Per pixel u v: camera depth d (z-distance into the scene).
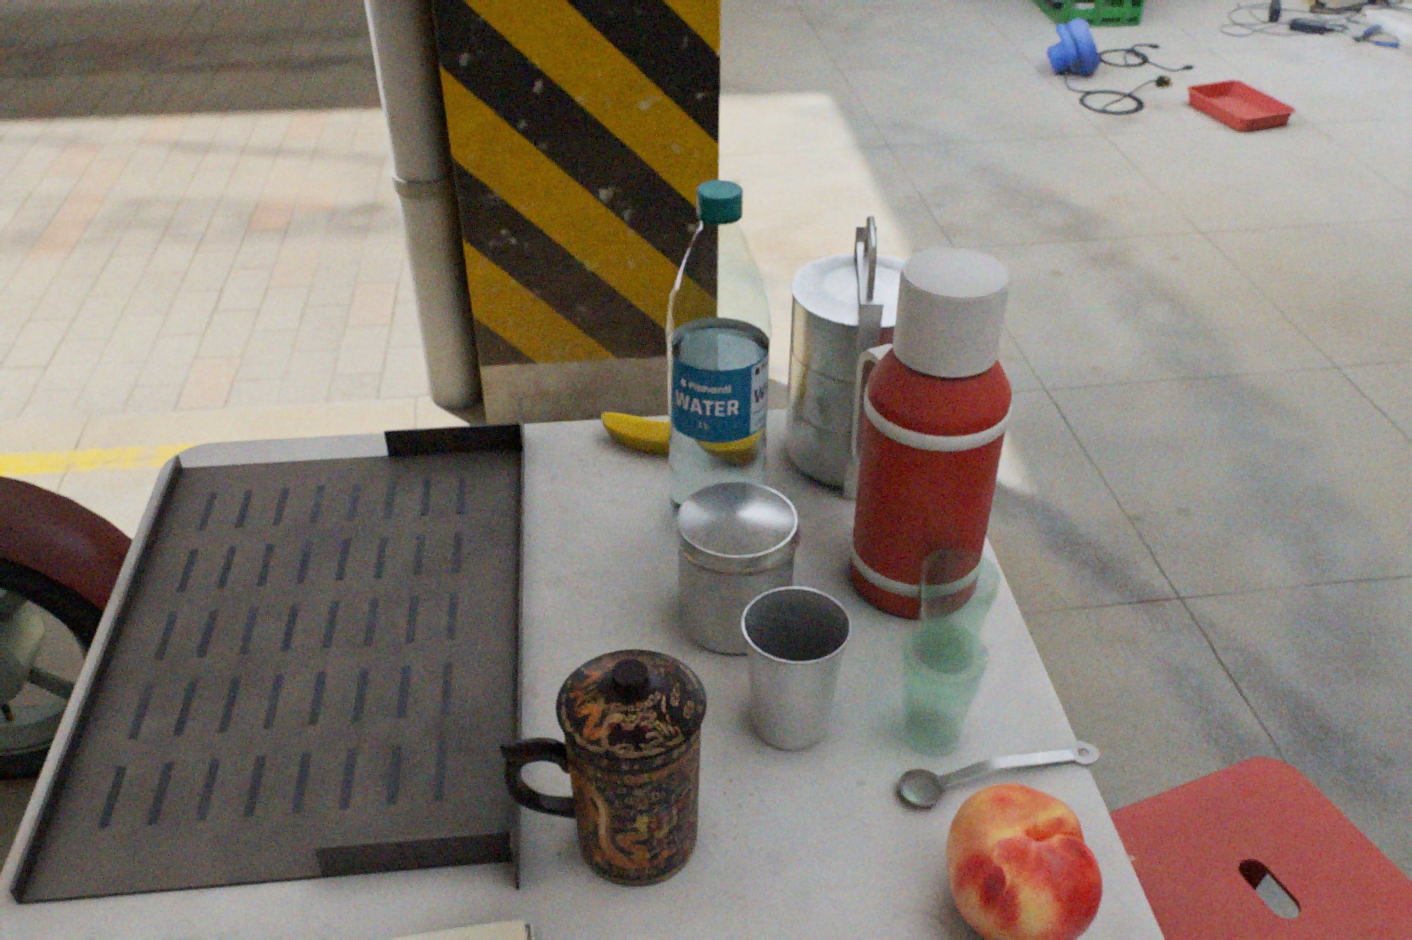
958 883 0.704
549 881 0.761
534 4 1.931
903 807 0.805
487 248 2.179
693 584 0.885
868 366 0.941
